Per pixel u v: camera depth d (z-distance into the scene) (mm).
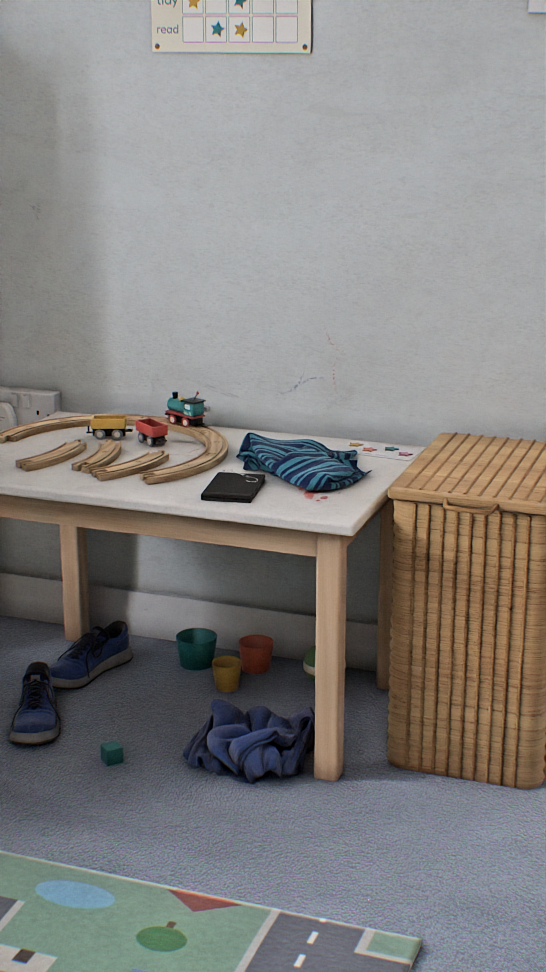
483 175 2476
